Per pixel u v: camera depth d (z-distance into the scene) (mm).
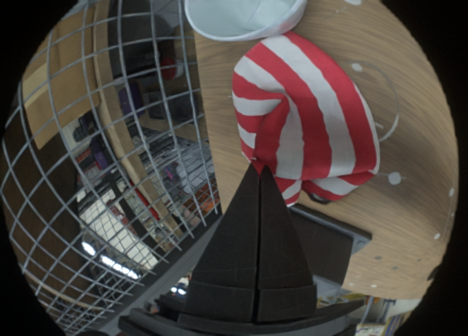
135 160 201
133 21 181
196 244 354
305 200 157
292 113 105
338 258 110
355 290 174
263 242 58
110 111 139
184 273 354
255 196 76
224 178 235
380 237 99
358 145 67
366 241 108
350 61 54
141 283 249
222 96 146
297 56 70
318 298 2641
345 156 70
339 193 103
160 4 148
